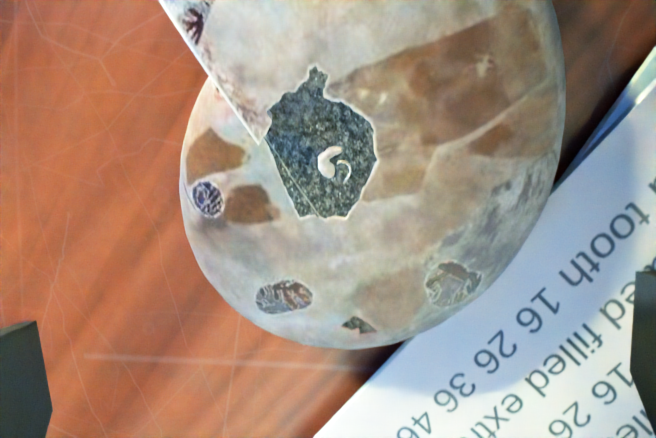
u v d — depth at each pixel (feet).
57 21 0.555
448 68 0.472
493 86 0.478
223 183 0.530
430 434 0.650
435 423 0.645
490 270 0.543
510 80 0.478
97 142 0.590
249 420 0.686
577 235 0.562
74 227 0.623
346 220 0.524
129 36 0.553
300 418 0.679
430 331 0.609
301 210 0.527
